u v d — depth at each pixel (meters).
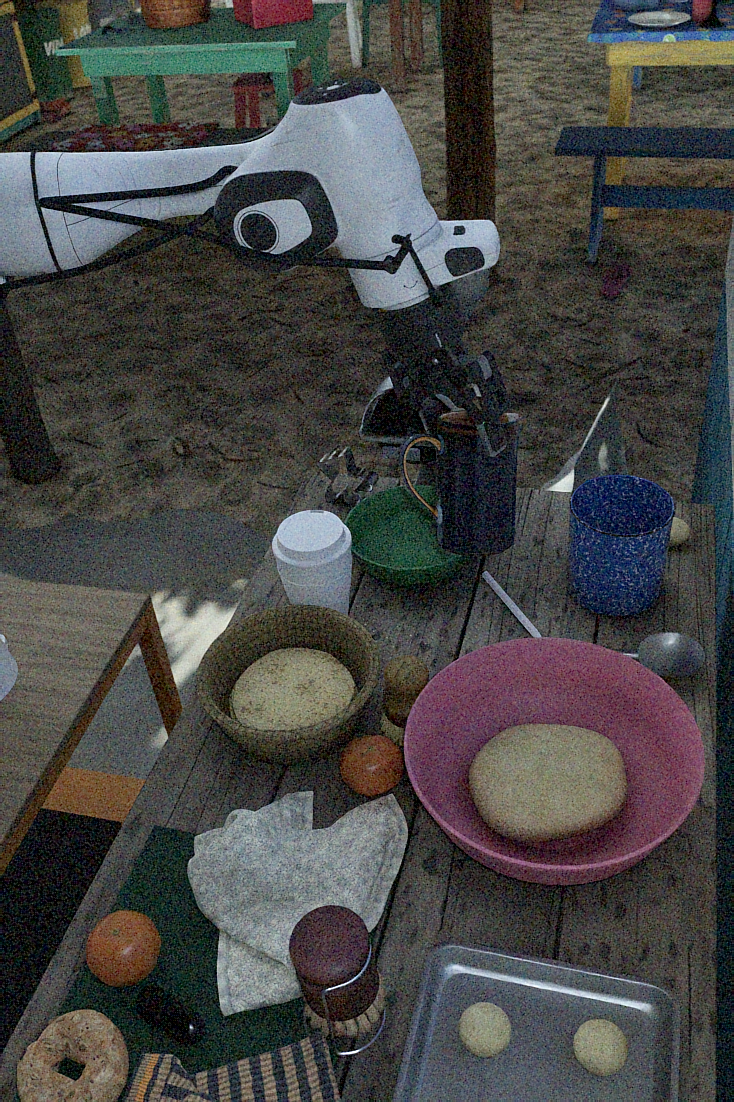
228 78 6.644
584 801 0.904
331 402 3.183
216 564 2.581
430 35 7.162
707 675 1.085
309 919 0.759
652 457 2.800
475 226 0.854
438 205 4.464
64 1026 0.804
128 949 0.830
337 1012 0.755
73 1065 0.806
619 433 2.190
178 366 3.464
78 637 1.482
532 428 2.967
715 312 3.456
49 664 1.442
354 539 1.266
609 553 1.108
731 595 1.308
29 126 6.096
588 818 0.900
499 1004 0.817
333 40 7.287
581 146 3.601
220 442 3.049
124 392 3.347
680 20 3.686
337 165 0.787
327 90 0.780
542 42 6.725
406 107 5.738
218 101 6.198
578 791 0.909
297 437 3.034
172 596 2.496
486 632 1.165
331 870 0.887
